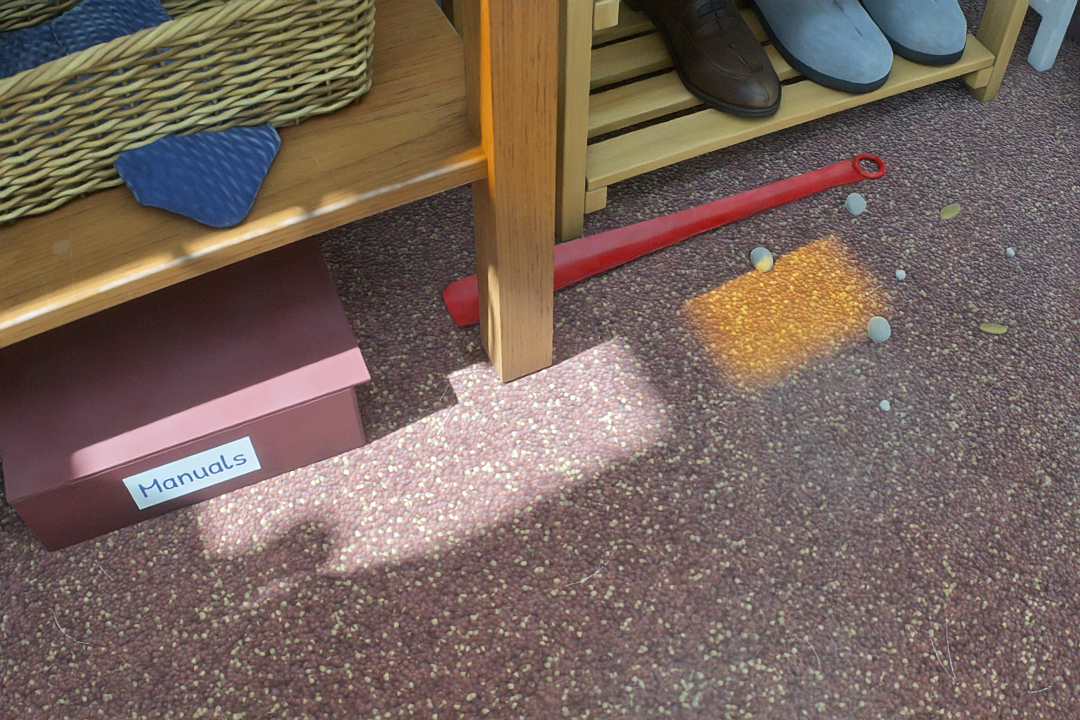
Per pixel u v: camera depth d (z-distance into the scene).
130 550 0.731
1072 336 0.833
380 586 0.716
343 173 0.632
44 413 0.707
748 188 0.929
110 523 0.729
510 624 0.700
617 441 0.781
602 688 0.673
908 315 0.846
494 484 0.761
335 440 0.760
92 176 0.611
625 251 0.883
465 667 0.683
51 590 0.711
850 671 0.676
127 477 0.698
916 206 0.918
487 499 0.754
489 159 0.637
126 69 0.661
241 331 0.746
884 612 0.699
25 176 0.584
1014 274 0.872
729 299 0.856
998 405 0.795
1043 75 1.031
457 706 0.667
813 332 0.837
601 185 0.859
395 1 0.733
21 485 0.674
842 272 0.873
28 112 0.548
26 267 0.594
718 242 0.892
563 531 0.739
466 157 0.639
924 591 0.707
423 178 0.631
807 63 0.915
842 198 0.922
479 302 0.787
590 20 0.722
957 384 0.807
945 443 0.776
